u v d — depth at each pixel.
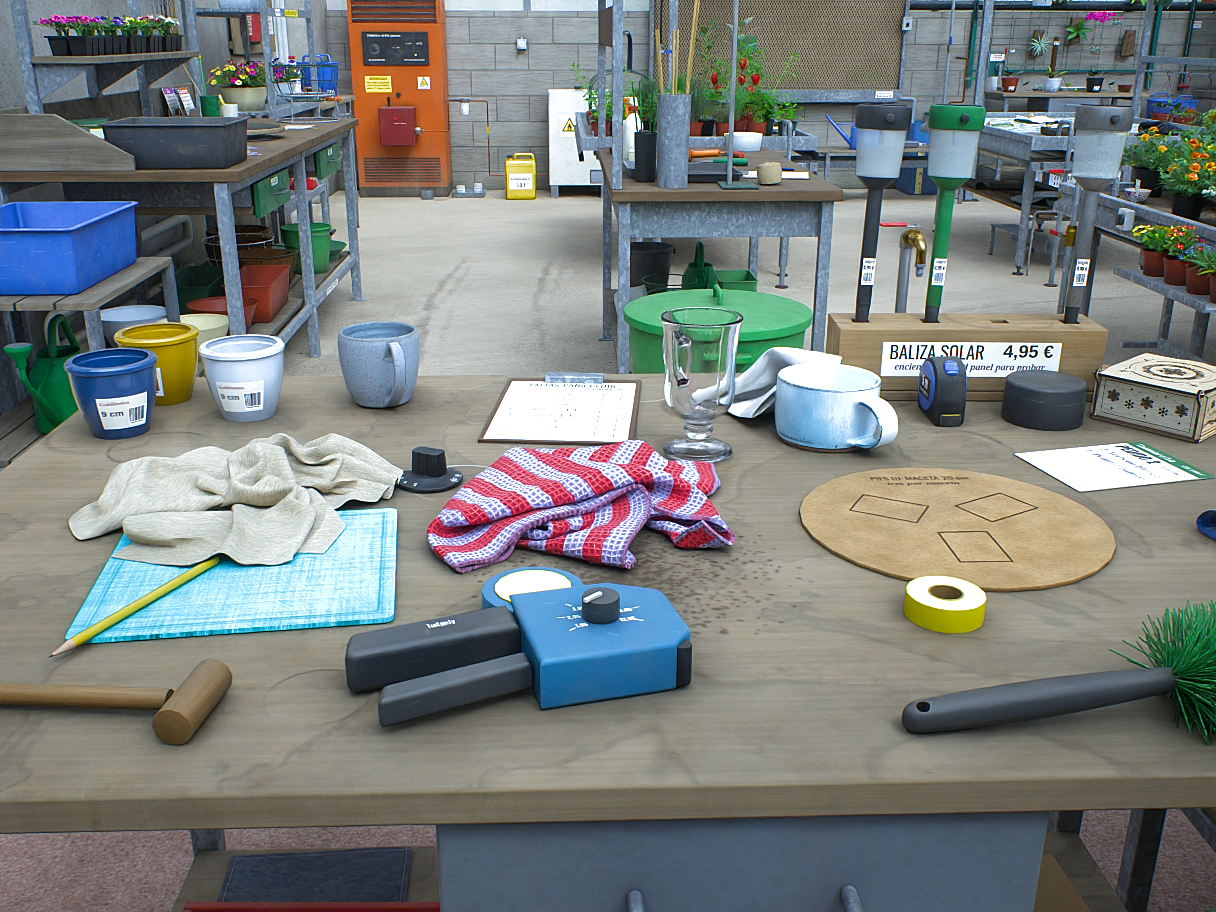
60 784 0.653
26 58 3.629
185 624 0.820
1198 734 0.702
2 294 2.925
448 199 9.187
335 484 1.043
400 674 0.742
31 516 1.013
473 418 1.272
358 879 1.524
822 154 8.959
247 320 4.065
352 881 1.520
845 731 0.705
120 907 1.765
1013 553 0.936
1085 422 1.263
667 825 0.676
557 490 0.964
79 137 3.372
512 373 4.522
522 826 0.672
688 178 3.651
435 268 6.517
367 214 8.428
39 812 0.645
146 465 1.026
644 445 1.075
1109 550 0.942
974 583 0.885
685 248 7.134
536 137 9.594
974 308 5.601
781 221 3.591
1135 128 6.824
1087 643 0.807
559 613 0.770
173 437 1.211
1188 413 1.199
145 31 4.237
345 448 1.074
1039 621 0.837
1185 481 1.098
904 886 0.698
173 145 3.422
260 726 0.708
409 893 1.507
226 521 0.977
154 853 1.881
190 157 3.439
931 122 1.270
